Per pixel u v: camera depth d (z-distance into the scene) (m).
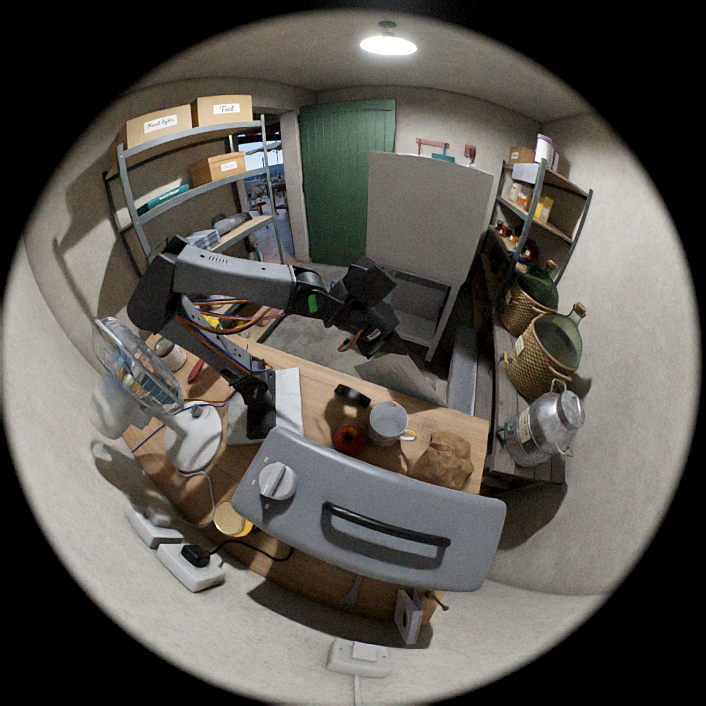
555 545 0.370
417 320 1.696
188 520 0.340
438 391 1.057
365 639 0.144
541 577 0.304
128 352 0.207
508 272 1.147
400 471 0.445
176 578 0.123
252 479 0.196
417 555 0.147
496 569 0.608
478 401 1.183
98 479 0.163
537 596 0.211
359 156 1.518
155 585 0.078
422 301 1.598
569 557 0.249
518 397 0.827
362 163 1.573
